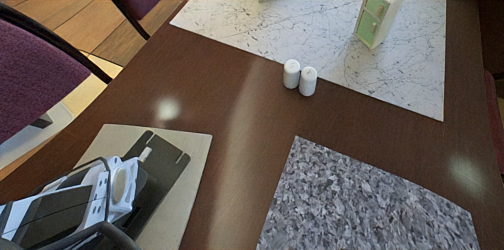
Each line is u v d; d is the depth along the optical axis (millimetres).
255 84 759
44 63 877
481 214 607
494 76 1180
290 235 554
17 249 297
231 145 656
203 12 911
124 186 482
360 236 560
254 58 812
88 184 420
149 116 689
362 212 582
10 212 330
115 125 664
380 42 860
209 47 829
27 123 893
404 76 796
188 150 636
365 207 588
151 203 566
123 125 664
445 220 589
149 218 556
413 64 824
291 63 709
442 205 603
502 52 1315
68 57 927
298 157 644
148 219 555
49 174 622
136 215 553
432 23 931
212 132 673
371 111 727
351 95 753
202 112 703
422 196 608
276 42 849
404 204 596
